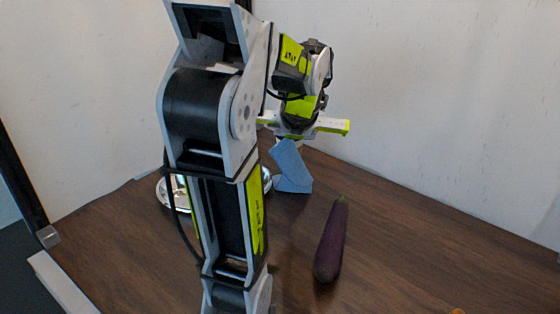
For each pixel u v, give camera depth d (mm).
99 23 691
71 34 655
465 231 738
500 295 619
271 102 1023
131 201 808
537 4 561
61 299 612
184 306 599
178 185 841
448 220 764
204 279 423
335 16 790
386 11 716
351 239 720
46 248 694
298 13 847
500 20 604
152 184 857
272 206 797
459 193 780
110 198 816
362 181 869
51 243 697
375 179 875
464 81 675
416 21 682
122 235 726
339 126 667
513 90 634
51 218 748
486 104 671
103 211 782
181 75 288
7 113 622
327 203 805
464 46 647
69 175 749
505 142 681
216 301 447
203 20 302
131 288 627
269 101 1023
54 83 665
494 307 600
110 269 659
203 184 386
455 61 668
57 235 700
